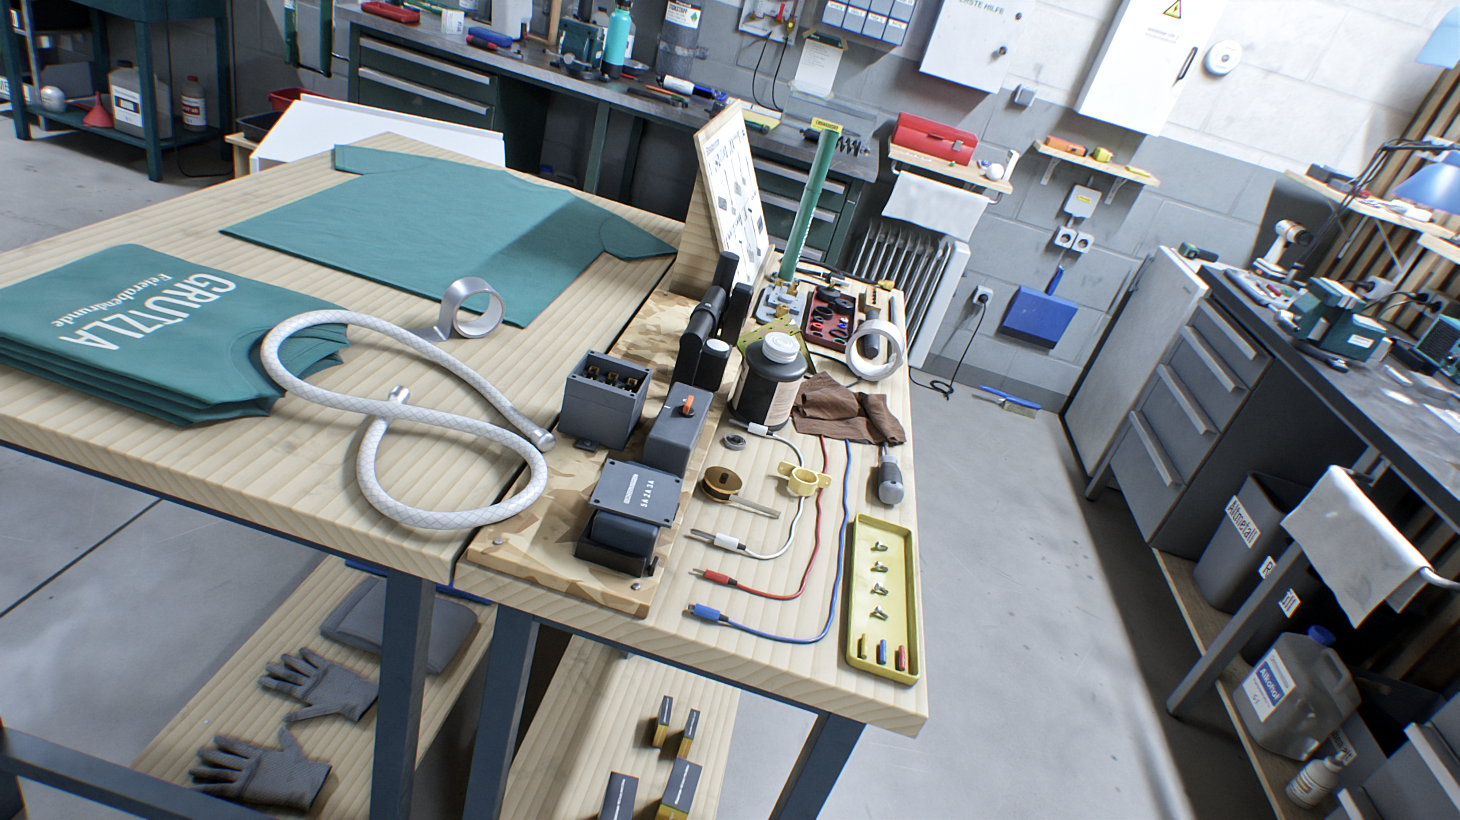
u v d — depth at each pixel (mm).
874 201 3439
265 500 827
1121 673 2312
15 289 960
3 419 838
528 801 1320
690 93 3005
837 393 1283
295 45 3172
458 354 1157
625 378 1057
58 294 985
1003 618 2386
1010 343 3623
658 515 847
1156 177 3208
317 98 2534
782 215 2898
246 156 3282
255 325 1023
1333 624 2071
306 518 828
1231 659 2088
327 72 3196
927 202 3071
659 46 3177
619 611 821
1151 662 2388
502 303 1200
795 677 812
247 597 1783
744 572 919
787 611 883
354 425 963
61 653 1568
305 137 2205
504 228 1582
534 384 1141
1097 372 3439
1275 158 3107
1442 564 2281
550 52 2704
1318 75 2959
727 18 3213
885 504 1110
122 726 1481
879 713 814
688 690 1591
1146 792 1964
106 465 842
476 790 1038
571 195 1845
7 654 1540
